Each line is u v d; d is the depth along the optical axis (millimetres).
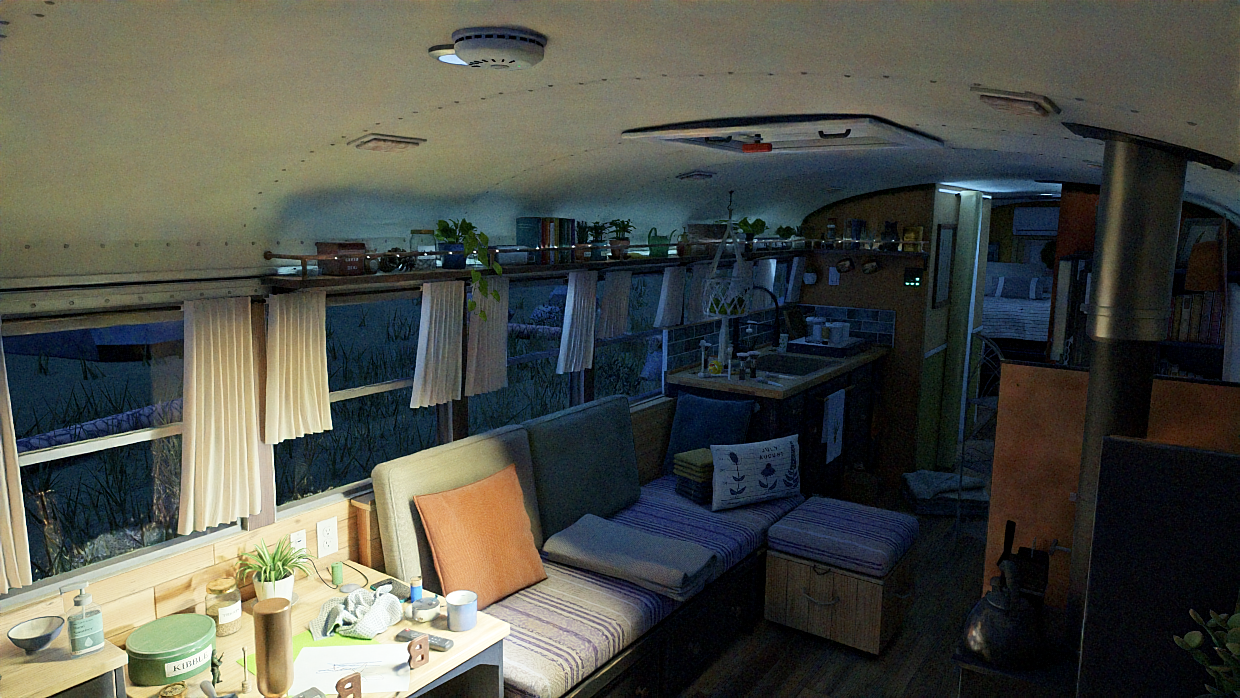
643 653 2587
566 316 3318
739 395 3876
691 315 4180
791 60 1138
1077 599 1543
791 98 1601
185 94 1450
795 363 4692
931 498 4667
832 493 4514
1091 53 709
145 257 1983
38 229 1789
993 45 789
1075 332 3582
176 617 2024
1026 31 683
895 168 3694
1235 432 1614
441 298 2718
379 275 2347
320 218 2349
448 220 2760
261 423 2277
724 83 1449
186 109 1540
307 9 997
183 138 1708
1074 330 3587
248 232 2188
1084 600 1531
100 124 1547
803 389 3941
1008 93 1125
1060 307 4003
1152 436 1694
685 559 2819
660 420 3918
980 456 5895
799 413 3894
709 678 2991
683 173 3180
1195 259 3058
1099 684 1240
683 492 3590
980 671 1526
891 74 1153
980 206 5399
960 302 5356
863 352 4870
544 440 3026
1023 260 8382
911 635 3325
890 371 5095
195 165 1869
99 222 1883
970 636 1573
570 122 1999
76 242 1858
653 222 3833
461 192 2643
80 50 1174
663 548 2895
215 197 2042
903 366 5045
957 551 4182
